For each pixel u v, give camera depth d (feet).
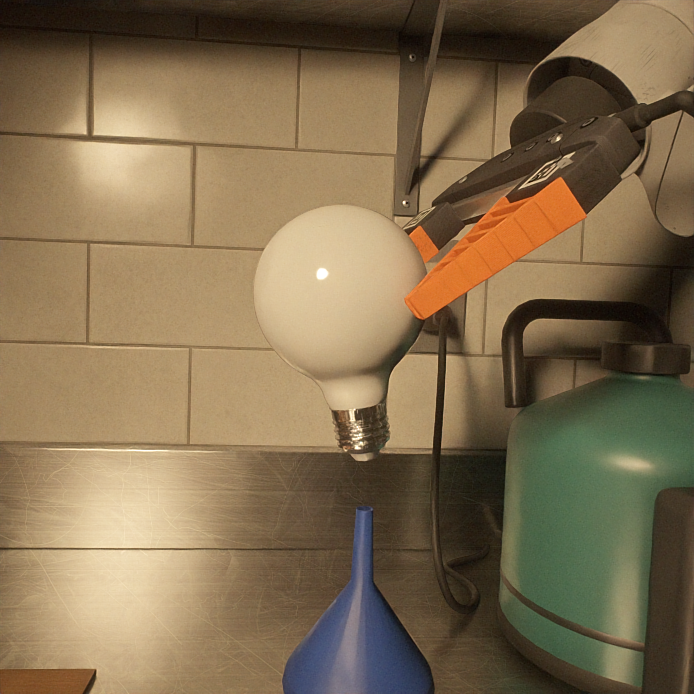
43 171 1.951
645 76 0.940
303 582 1.790
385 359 0.855
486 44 2.039
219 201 2.001
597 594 1.275
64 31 1.930
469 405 2.110
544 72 1.095
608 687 1.263
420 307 0.806
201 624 1.536
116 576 1.786
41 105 1.938
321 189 2.025
